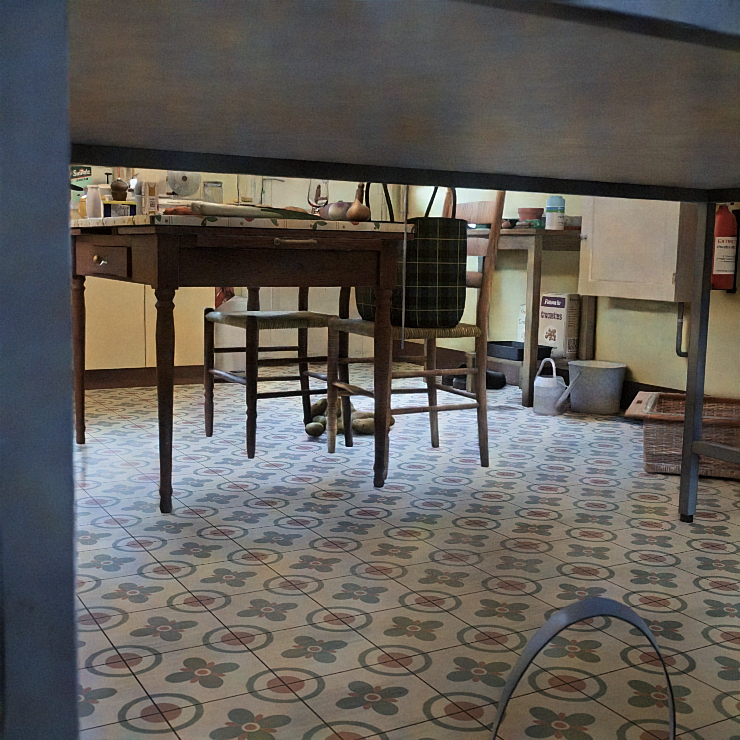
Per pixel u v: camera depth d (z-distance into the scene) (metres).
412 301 2.824
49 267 0.387
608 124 1.209
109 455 3.092
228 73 0.909
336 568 2.050
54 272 0.389
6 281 0.380
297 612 1.799
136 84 0.983
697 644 1.691
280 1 0.638
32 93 0.376
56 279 0.389
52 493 0.399
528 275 4.176
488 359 4.445
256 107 1.128
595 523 2.435
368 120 1.221
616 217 3.983
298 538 2.256
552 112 1.116
